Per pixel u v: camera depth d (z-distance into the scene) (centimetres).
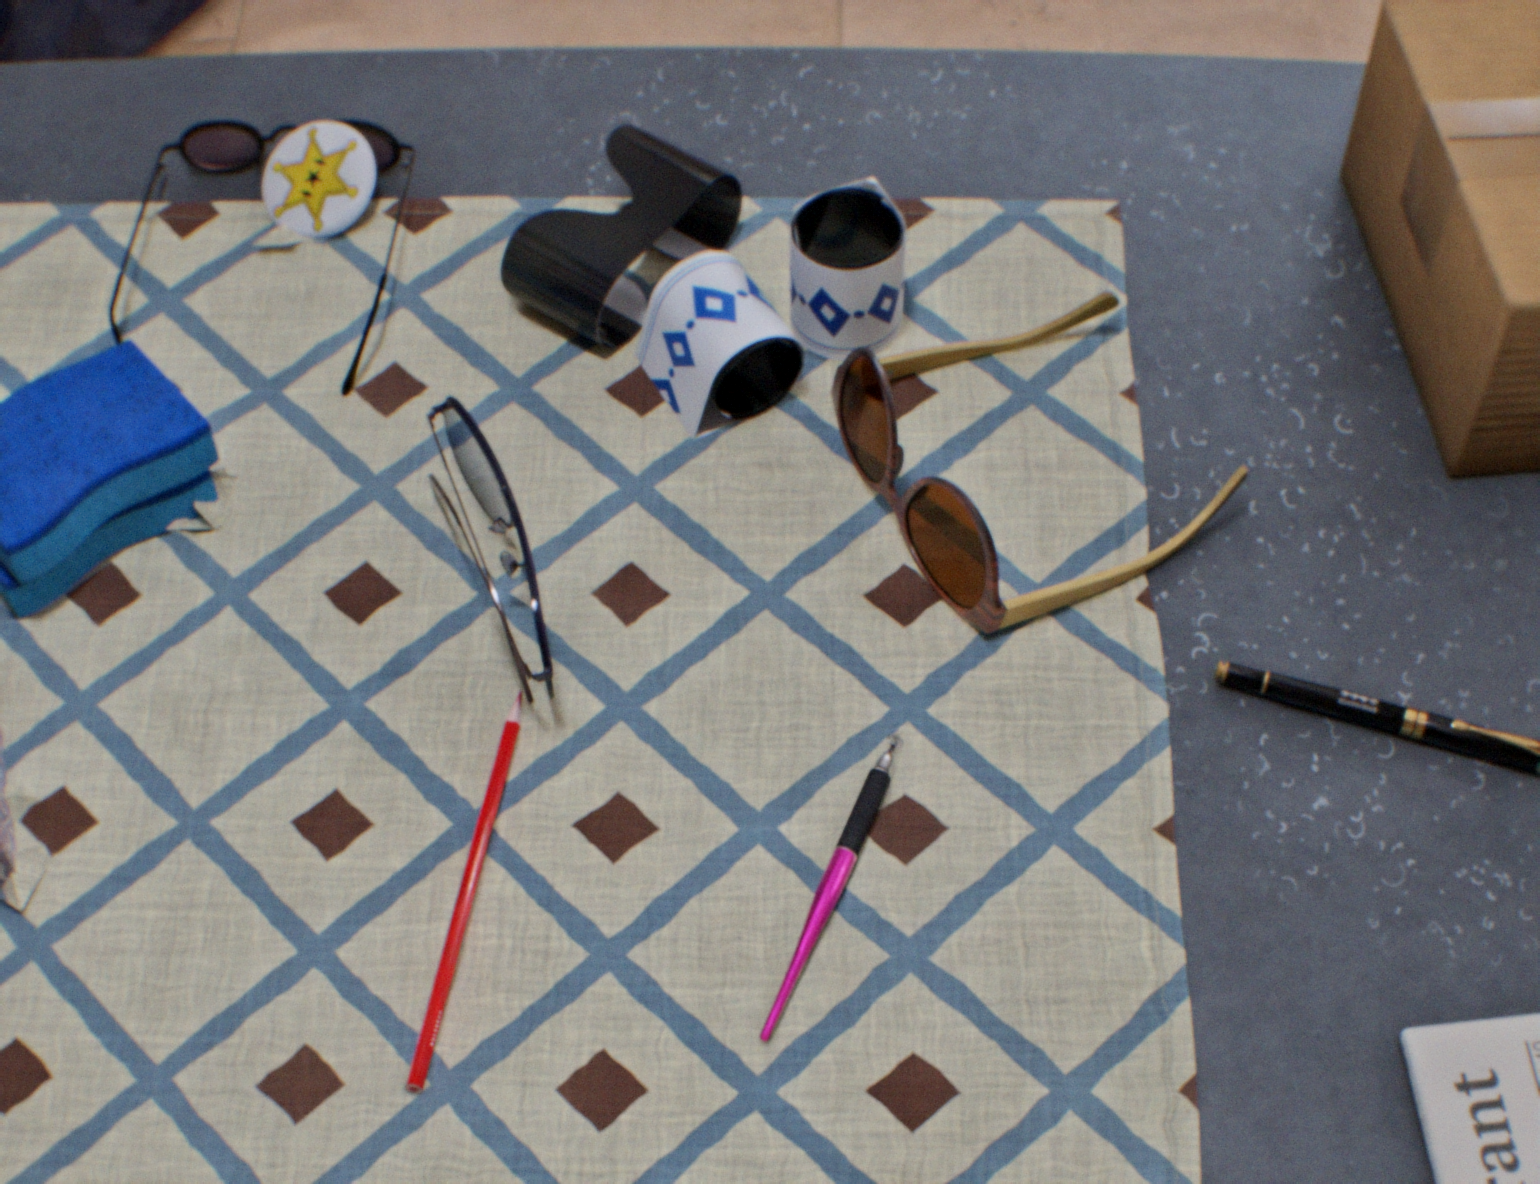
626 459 100.2
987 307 104.3
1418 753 93.1
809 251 102.3
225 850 91.1
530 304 102.8
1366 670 95.0
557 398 101.9
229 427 101.1
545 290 101.3
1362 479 99.8
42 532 92.3
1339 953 88.8
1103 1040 87.1
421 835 91.4
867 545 97.9
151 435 94.2
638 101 111.0
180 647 95.7
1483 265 92.2
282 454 100.5
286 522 98.7
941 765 92.8
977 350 102.4
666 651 95.4
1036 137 109.8
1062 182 108.3
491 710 94.1
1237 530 98.4
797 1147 85.1
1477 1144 84.2
